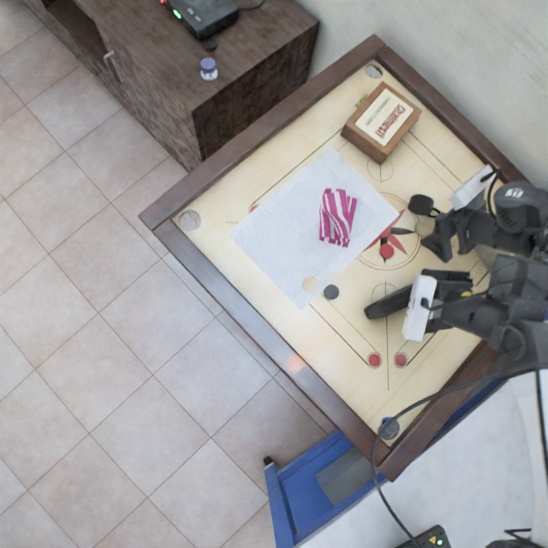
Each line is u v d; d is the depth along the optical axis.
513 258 0.420
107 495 1.142
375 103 0.728
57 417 1.173
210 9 0.844
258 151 0.727
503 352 0.394
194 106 0.832
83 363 1.216
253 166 0.720
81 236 1.297
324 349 0.666
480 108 0.767
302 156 0.735
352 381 0.660
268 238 0.695
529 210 0.465
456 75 0.754
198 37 0.849
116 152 1.370
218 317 1.291
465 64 0.720
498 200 0.491
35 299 1.239
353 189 0.731
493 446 0.684
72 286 1.260
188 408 1.223
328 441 1.047
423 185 0.749
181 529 1.145
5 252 1.258
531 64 0.617
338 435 1.052
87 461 1.156
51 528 1.101
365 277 0.699
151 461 1.178
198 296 1.298
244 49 0.876
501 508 0.662
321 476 0.979
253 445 1.220
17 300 1.231
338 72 0.760
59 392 1.189
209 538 1.147
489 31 0.633
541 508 0.320
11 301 1.229
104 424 1.185
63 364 1.208
